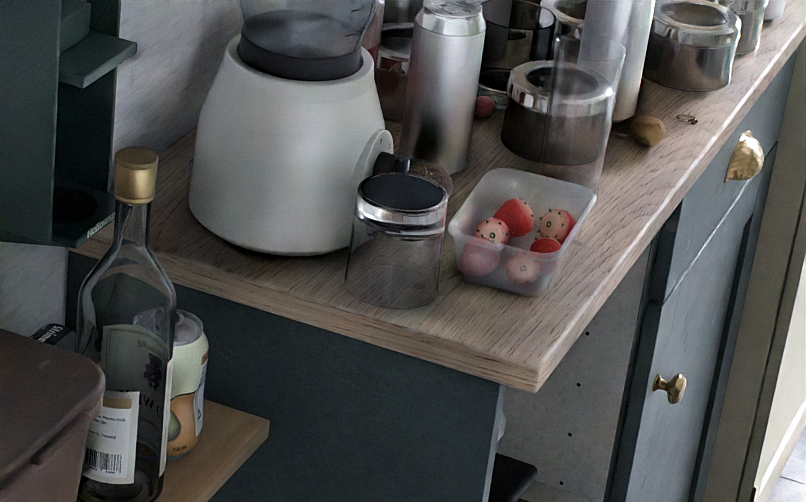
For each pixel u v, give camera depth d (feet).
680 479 9.334
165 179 6.817
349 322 6.262
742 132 8.256
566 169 7.200
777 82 8.670
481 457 6.300
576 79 7.416
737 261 9.129
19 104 5.709
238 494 6.689
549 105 7.122
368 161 6.368
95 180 6.103
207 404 6.339
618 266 6.667
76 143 6.077
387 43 7.571
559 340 6.230
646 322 7.799
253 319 6.409
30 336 6.282
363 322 6.244
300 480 6.578
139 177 5.440
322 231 6.397
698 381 9.064
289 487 6.605
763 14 8.240
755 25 8.206
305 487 6.582
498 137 7.355
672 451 8.948
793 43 8.479
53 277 6.554
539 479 8.145
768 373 9.706
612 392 7.879
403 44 7.589
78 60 5.715
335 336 6.324
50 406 5.152
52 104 5.670
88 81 5.654
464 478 6.351
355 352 6.320
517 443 8.118
